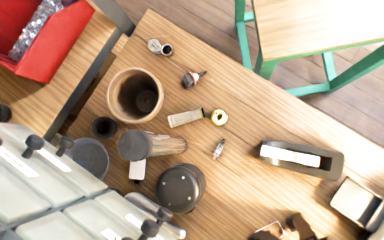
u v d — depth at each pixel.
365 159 0.648
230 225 0.675
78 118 0.750
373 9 0.678
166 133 0.715
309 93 1.415
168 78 0.726
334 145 0.659
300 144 0.635
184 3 1.687
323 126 0.666
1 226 0.279
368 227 0.587
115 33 0.728
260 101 0.690
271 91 0.689
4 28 0.694
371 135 1.488
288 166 0.634
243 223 0.672
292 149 0.635
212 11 1.660
